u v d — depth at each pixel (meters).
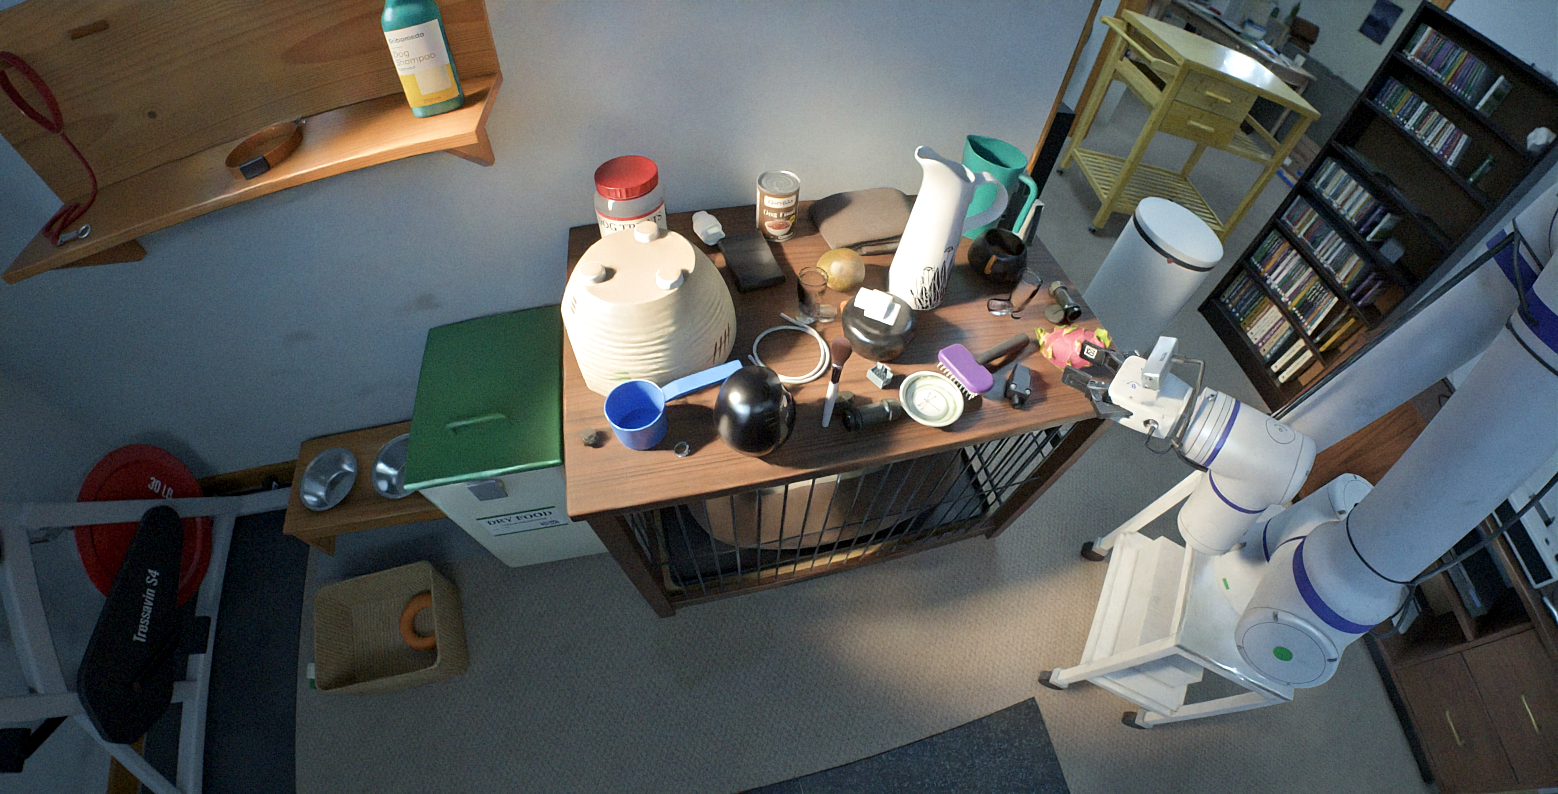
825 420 0.747
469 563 1.220
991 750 1.130
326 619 0.955
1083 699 1.218
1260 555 0.785
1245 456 0.579
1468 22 0.917
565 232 0.967
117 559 0.673
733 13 0.723
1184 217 1.463
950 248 0.820
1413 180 1.256
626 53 0.727
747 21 0.740
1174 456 1.691
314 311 0.875
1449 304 0.406
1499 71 0.876
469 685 1.058
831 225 0.976
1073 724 1.181
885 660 1.238
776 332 0.850
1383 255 1.352
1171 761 1.131
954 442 0.779
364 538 1.193
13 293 0.479
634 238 0.730
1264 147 3.761
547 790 0.964
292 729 0.885
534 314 1.039
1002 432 0.800
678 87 0.802
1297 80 3.238
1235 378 1.963
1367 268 1.442
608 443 0.706
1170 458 1.684
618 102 0.791
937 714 1.175
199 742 0.742
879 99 0.923
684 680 1.155
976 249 0.967
